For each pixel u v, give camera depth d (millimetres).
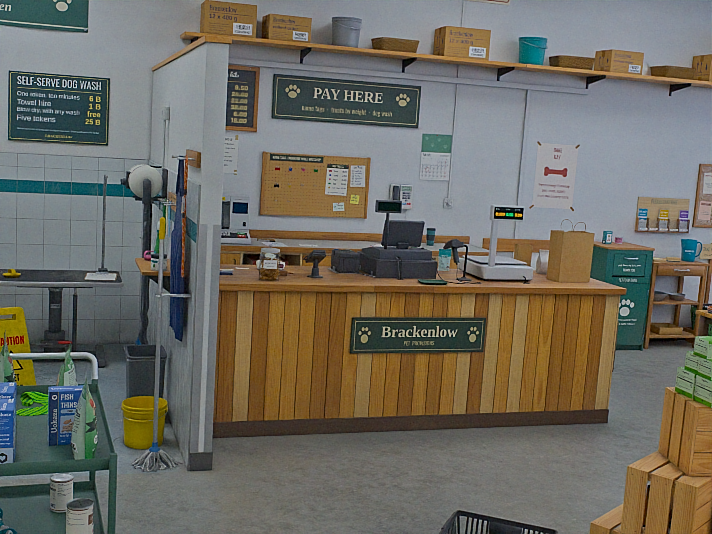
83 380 6313
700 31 8615
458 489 4755
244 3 7326
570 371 5956
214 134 4543
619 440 5746
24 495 3102
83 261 7250
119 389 6154
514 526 3848
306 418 5458
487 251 7737
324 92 7610
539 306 5813
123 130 7199
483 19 7951
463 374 5727
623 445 5651
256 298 5253
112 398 5943
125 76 7141
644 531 3603
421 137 7948
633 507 3615
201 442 4767
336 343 5442
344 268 5817
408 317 5549
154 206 6755
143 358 5393
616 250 8198
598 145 8478
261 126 7518
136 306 7429
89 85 7057
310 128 7643
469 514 3916
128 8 7071
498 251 8321
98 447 2614
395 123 7836
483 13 7942
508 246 8337
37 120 6984
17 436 2661
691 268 8541
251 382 5322
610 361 6037
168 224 5404
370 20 7654
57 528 2868
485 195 8215
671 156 8731
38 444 2607
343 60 7638
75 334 6798
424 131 7948
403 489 4707
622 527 3652
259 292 5253
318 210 7750
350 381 5506
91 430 2479
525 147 8238
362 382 5531
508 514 4472
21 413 2861
